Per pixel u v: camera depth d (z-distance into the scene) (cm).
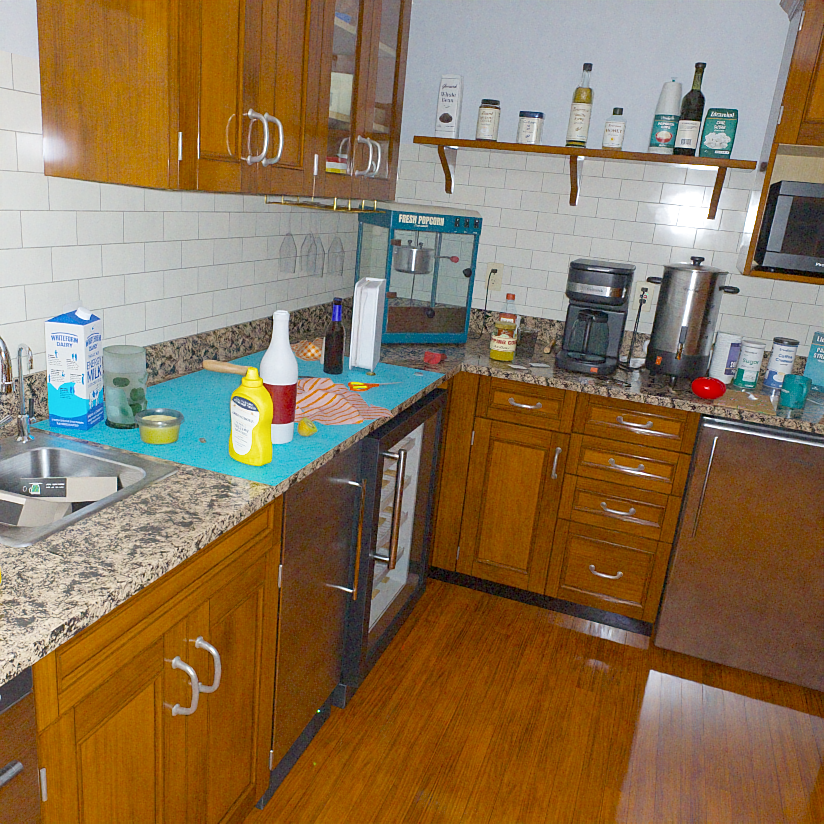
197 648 130.4
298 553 163.5
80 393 154.4
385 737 206.1
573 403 248.1
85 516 119.3
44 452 145.9
